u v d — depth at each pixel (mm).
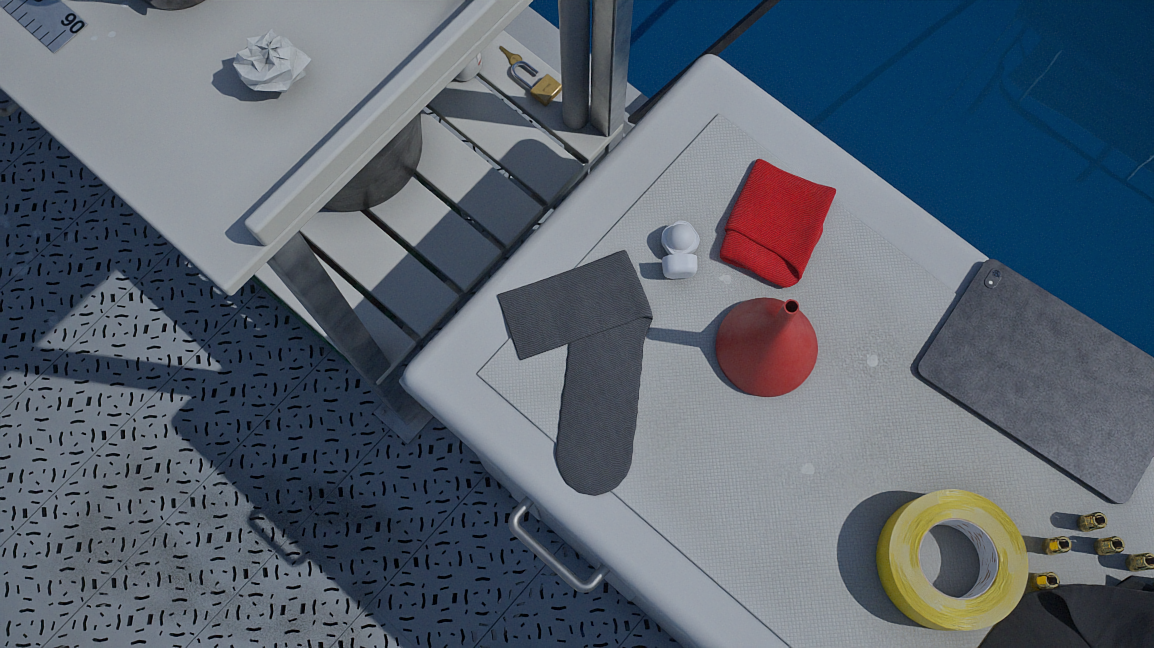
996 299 1155
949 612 1020
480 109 1570
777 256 1168
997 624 1061
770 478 1107
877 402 1130
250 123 921
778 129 1227
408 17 951
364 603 1655
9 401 1751
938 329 1153
